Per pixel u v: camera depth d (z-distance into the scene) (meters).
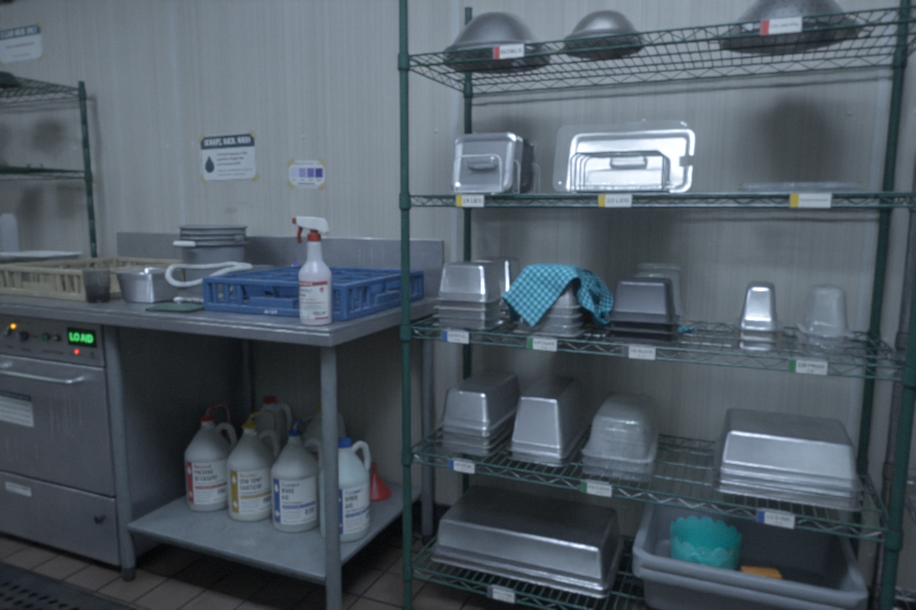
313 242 1.705
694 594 1.659
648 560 1.664
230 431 2.237
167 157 2.709
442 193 2.248
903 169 1.726
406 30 1.708
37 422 2.229
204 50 2.565
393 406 2.435
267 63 2.459
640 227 2.006
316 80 2.385
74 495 2.208
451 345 2.307
